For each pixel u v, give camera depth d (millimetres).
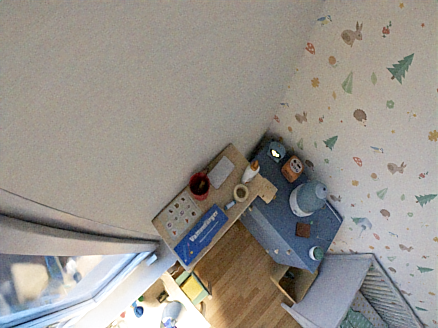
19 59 97
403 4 307
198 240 621
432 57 308
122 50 183
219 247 1807
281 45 512
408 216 637
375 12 394
